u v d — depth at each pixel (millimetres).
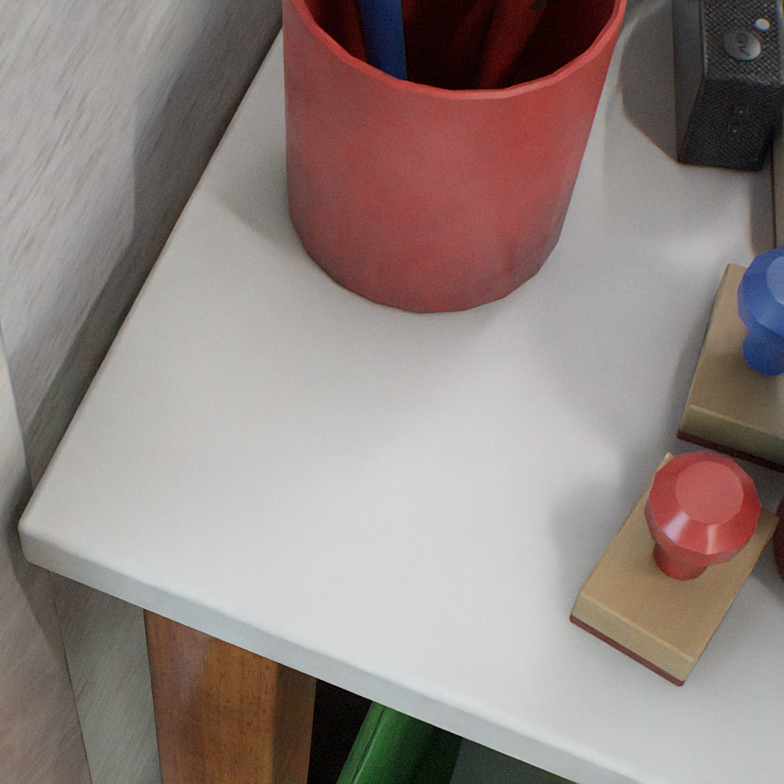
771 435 522
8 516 549
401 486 538
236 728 681
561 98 472
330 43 468
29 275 545
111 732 878
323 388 549
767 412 523
